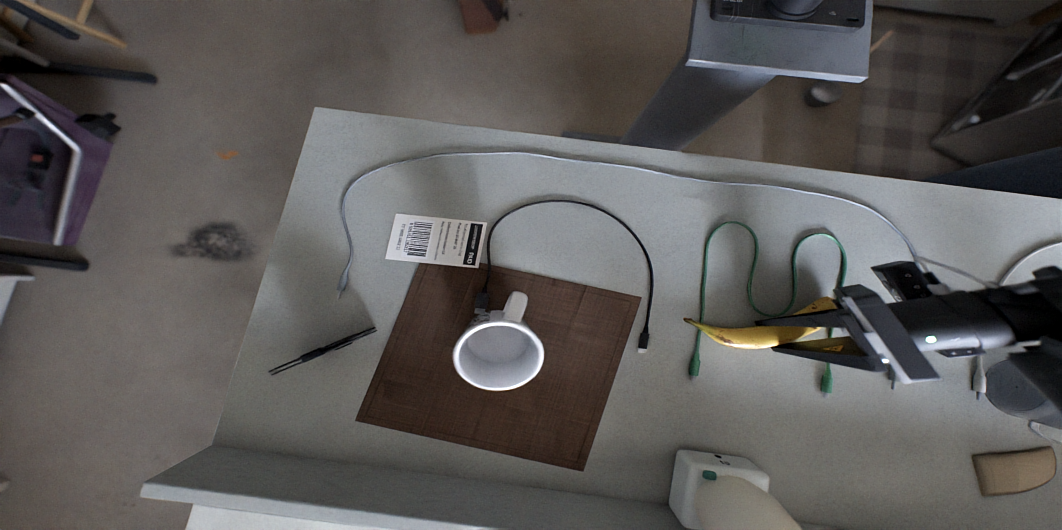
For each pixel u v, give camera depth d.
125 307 1.124
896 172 1.192
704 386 0.395
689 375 0.396
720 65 0.422
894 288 0.338
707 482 0.341
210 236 1.151
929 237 0.416
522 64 1.229
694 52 0.419
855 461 0.387
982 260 0.413
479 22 1.178
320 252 0.409
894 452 0.388
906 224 0.418
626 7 1.256
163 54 1.223
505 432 0.386
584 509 0.354
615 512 0.356
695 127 0.646
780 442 0.389
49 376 1.099
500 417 0.388
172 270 1.139
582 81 1.223
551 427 0.387
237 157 1.183
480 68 1.226
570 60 1.232
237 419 0.387
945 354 0.321
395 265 0.408
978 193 0.423
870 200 0.421
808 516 0.380
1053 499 0.384
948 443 0.390
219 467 0.348
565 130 1.203
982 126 1.040
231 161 1.181
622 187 0.420
